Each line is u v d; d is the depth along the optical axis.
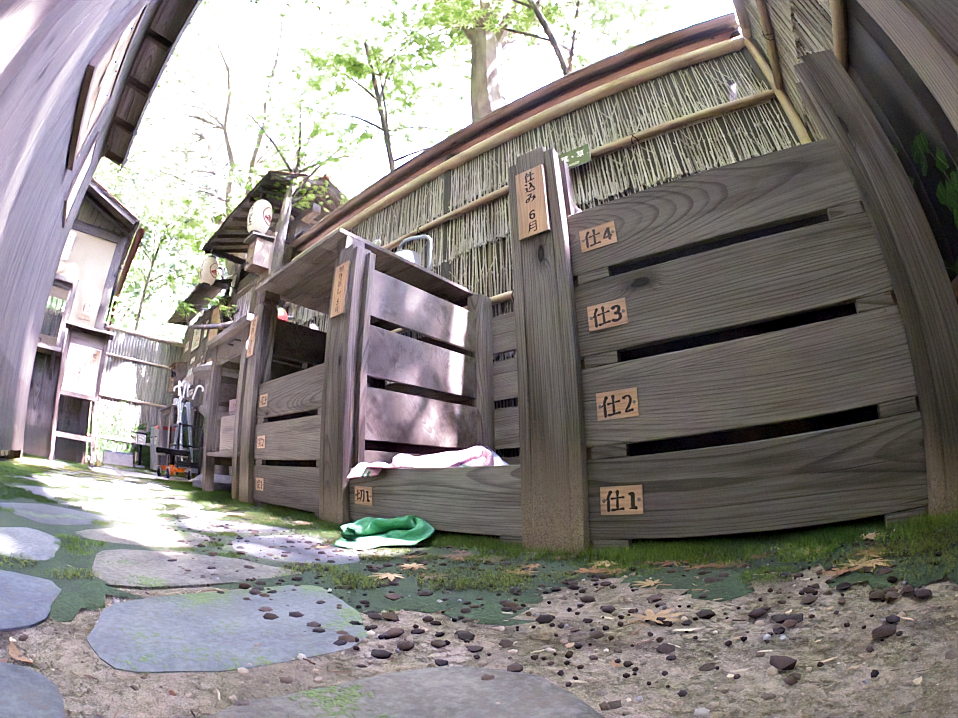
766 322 0.584
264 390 1.439
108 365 4.160
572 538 0.633
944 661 0.096
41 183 0.841
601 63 1.700
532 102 1.991
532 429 0.720
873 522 0.411
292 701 0.161
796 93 1.046
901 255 0.406
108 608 0.210
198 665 0.175
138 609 0.228
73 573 0.251
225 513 1.003
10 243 0.714
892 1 0.184
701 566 0.433
